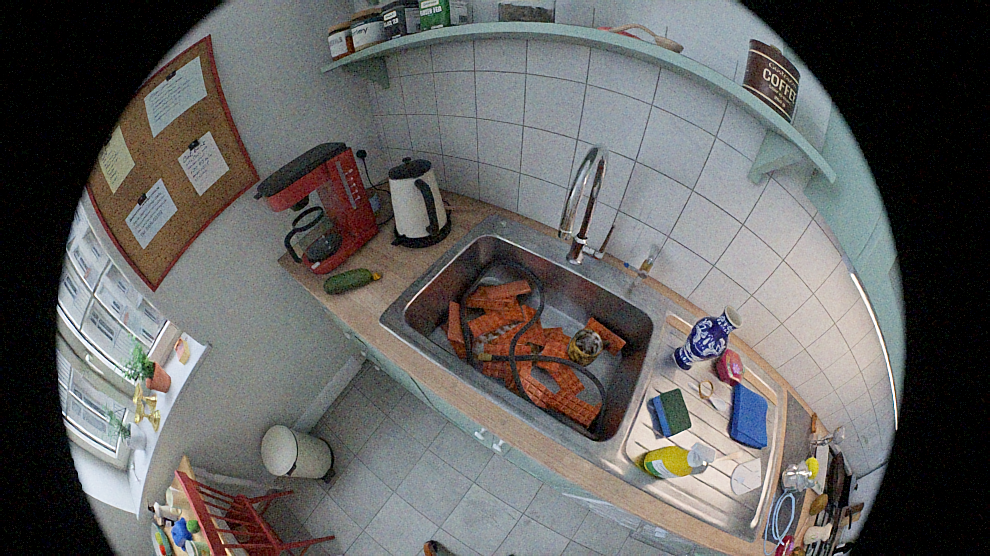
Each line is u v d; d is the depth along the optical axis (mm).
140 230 211
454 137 668
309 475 1057
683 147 341
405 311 614
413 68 491
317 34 294
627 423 466
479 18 293
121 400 291
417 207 620
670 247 548
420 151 782
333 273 692
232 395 772
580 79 353
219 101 226
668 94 268
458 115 592
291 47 273
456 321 749
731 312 372
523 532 1067
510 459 1109
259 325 801
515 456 919
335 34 283
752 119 170
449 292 751
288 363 1018
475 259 783
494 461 1253
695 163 349
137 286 266
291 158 582
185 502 404
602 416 574
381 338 579
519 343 703
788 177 186
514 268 787
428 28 256
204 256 481
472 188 810
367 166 865
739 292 471
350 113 642
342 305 631
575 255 649
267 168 530
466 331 734
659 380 512
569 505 1121
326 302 639
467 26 226
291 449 924
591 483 417
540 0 150
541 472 884
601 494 405
